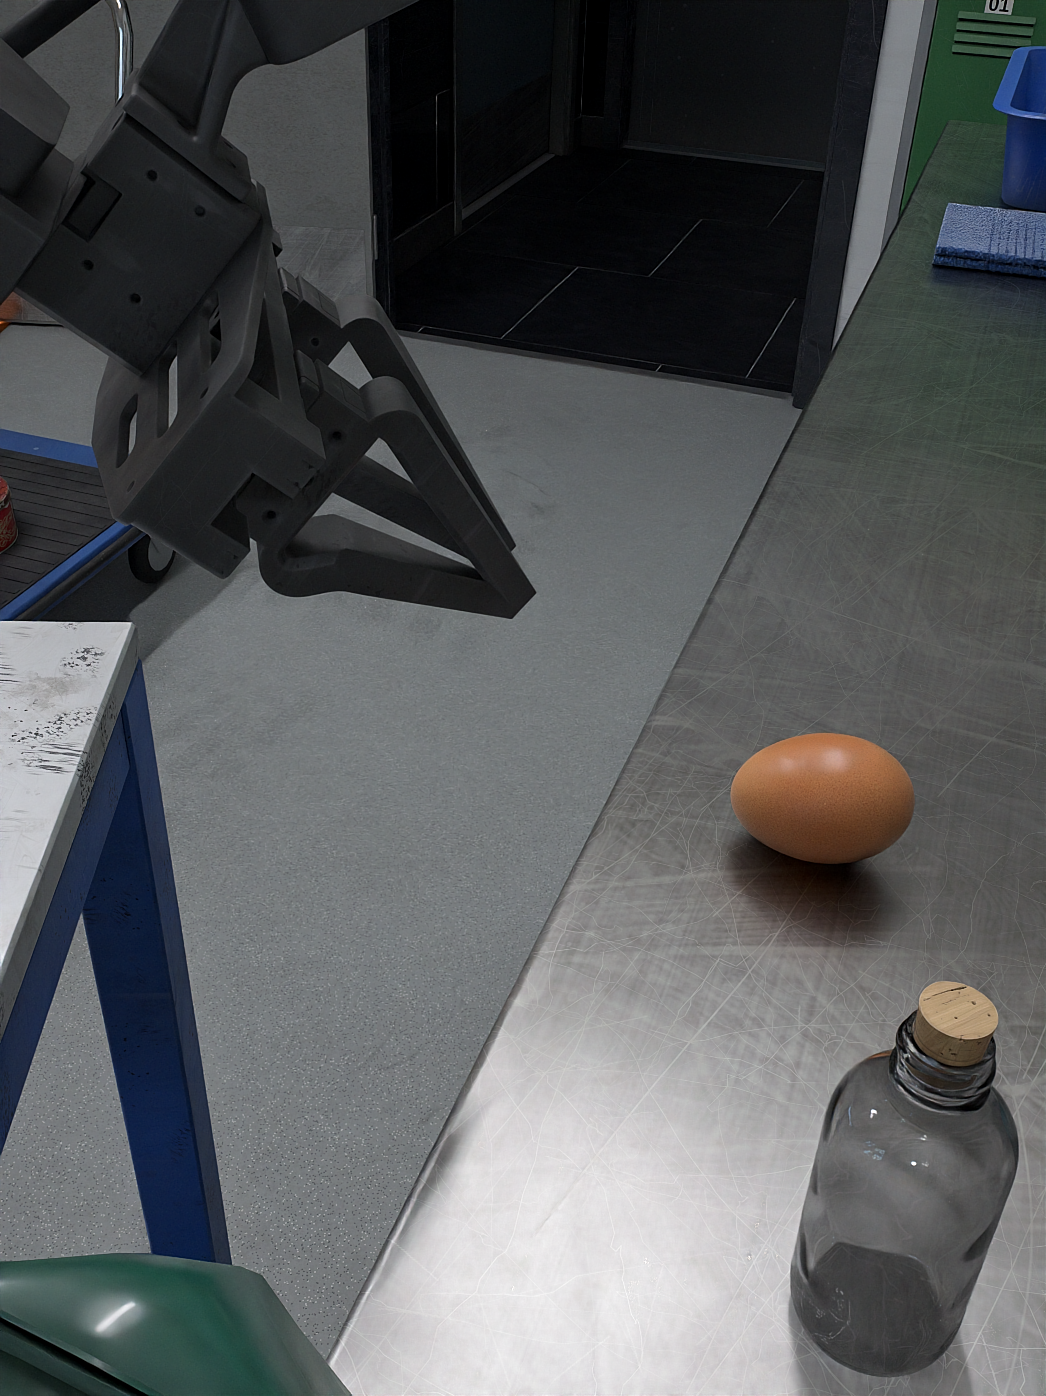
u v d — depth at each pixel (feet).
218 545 0.907
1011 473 2.329
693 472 9.087
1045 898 1.470
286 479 0.890
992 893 1.474
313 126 9.905
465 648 7.270
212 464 0.874
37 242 0.901
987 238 3.316
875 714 1.740
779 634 1.888
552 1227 1.130
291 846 5.950
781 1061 1.279
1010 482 2.300
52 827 1.446
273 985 5.293
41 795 1.488
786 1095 1.247
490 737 6.635
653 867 1.492
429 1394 1.014
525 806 6.217
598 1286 1.088
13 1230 4.407
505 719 6.759
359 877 5.803
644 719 6.793
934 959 1.392
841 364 2.713
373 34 9.753
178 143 0.951
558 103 15.475
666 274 12.411
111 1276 0.348
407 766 6.431
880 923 1.432
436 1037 5.106
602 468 9.097
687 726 1.707
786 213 14.120
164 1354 0.336
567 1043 1.289
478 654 7.226
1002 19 7.025
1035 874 1.501
